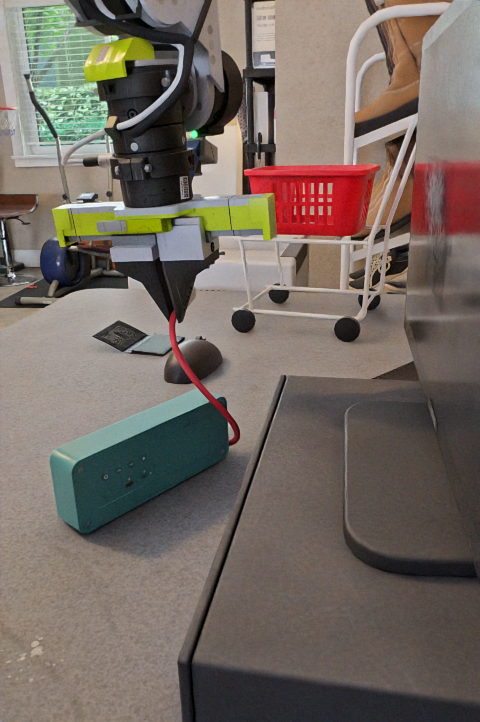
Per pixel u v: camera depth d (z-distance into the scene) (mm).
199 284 1229
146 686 331
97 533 461
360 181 820
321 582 309
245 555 331
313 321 958
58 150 4370
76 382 748
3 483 532
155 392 711
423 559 307
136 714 315
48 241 4075
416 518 337
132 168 448
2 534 463
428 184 430
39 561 432
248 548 336
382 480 375
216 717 273
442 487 366
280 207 868
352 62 1128
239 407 665
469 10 302
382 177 1758
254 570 319
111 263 5124
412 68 1146
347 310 1011
